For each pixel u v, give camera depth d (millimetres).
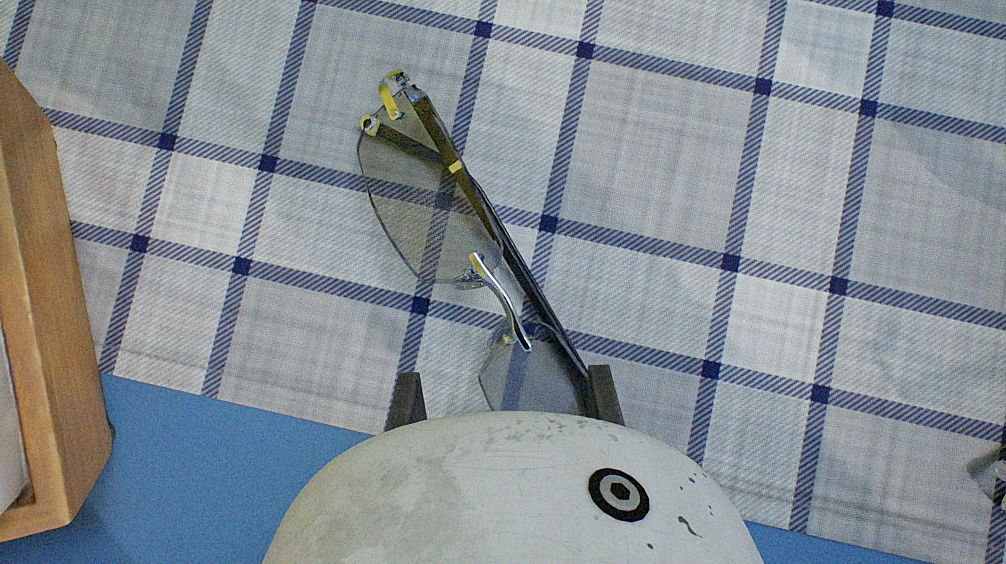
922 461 162
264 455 166
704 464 162
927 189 168
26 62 176
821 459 162
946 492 161
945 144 169
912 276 166
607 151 171
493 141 171
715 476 162
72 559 164
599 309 167
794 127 170
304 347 167
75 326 156
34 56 176
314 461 165
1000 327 164
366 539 67
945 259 166
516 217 169
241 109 173
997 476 152
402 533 66
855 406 163
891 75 171
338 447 165
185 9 176
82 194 172
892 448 162
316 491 80
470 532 64
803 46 172
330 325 167
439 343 166
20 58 176
